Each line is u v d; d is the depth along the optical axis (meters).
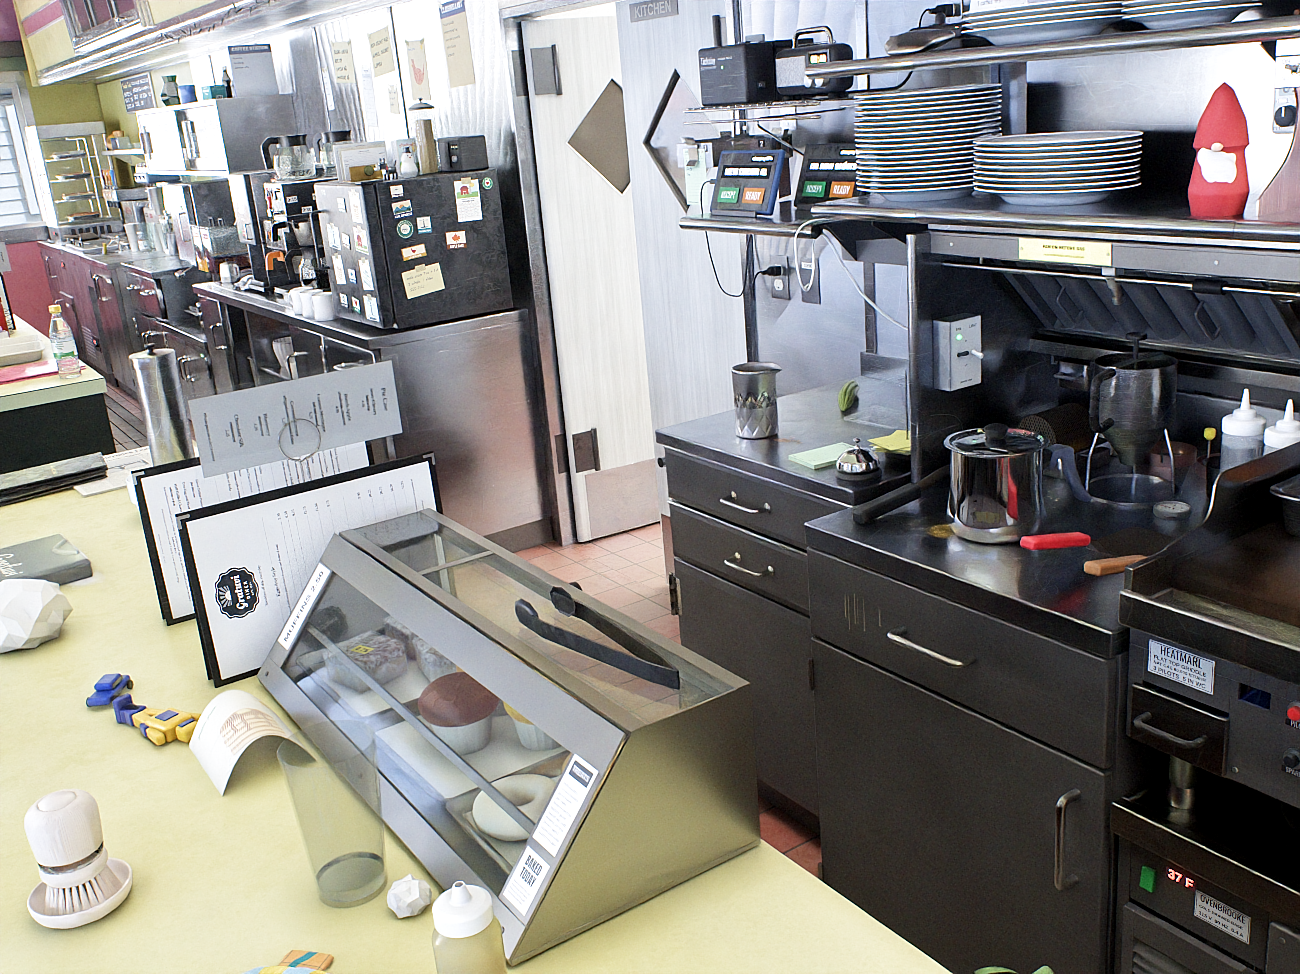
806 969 0.975
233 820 1.256
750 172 2.585
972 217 1.995
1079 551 1.848
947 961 2.029
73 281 8.546
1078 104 2.102
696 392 3.748
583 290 4.404
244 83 5.883
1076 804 1.705
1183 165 1.969
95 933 1.097
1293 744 1.435
